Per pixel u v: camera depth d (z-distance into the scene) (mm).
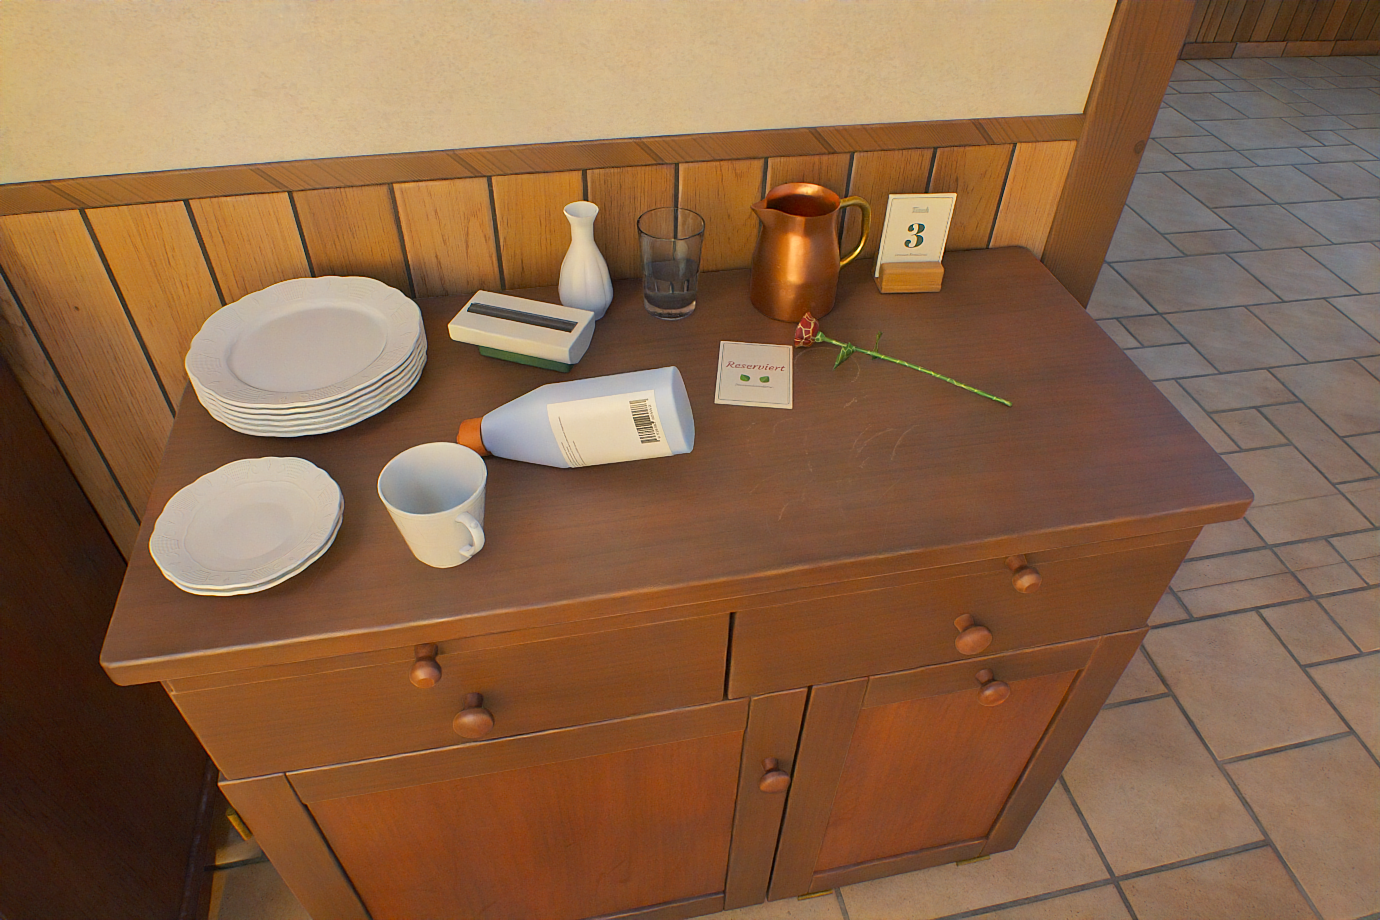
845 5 881
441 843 944
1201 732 1540
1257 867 1366
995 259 1079
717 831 1059
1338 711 1577
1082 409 872
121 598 674
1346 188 3169
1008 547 756
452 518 655
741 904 1213
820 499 772
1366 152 3418
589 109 899
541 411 742
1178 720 1556
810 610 783
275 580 664
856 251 983
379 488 662
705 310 981
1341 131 3566
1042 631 890
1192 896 1333
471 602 681
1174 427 856
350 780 816
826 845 1154
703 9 856
